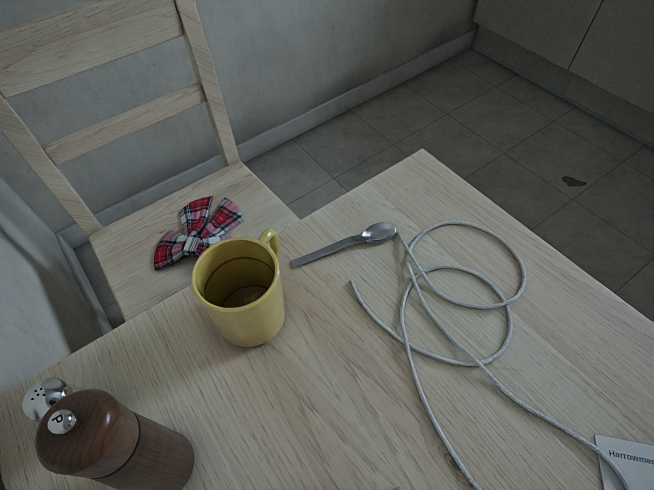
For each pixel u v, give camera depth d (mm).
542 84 1893
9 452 399
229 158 1021
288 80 1548
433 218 544
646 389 418
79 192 1340
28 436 406
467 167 1631
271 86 1519
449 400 415
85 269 1405
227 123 955
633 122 1674
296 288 490
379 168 1640
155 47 1188
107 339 460
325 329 460
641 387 419
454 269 500
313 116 1735
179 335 460
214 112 918
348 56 1651
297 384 427
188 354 448
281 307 432
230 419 410
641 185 1558
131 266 870
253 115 1556
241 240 416
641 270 1356
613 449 387
